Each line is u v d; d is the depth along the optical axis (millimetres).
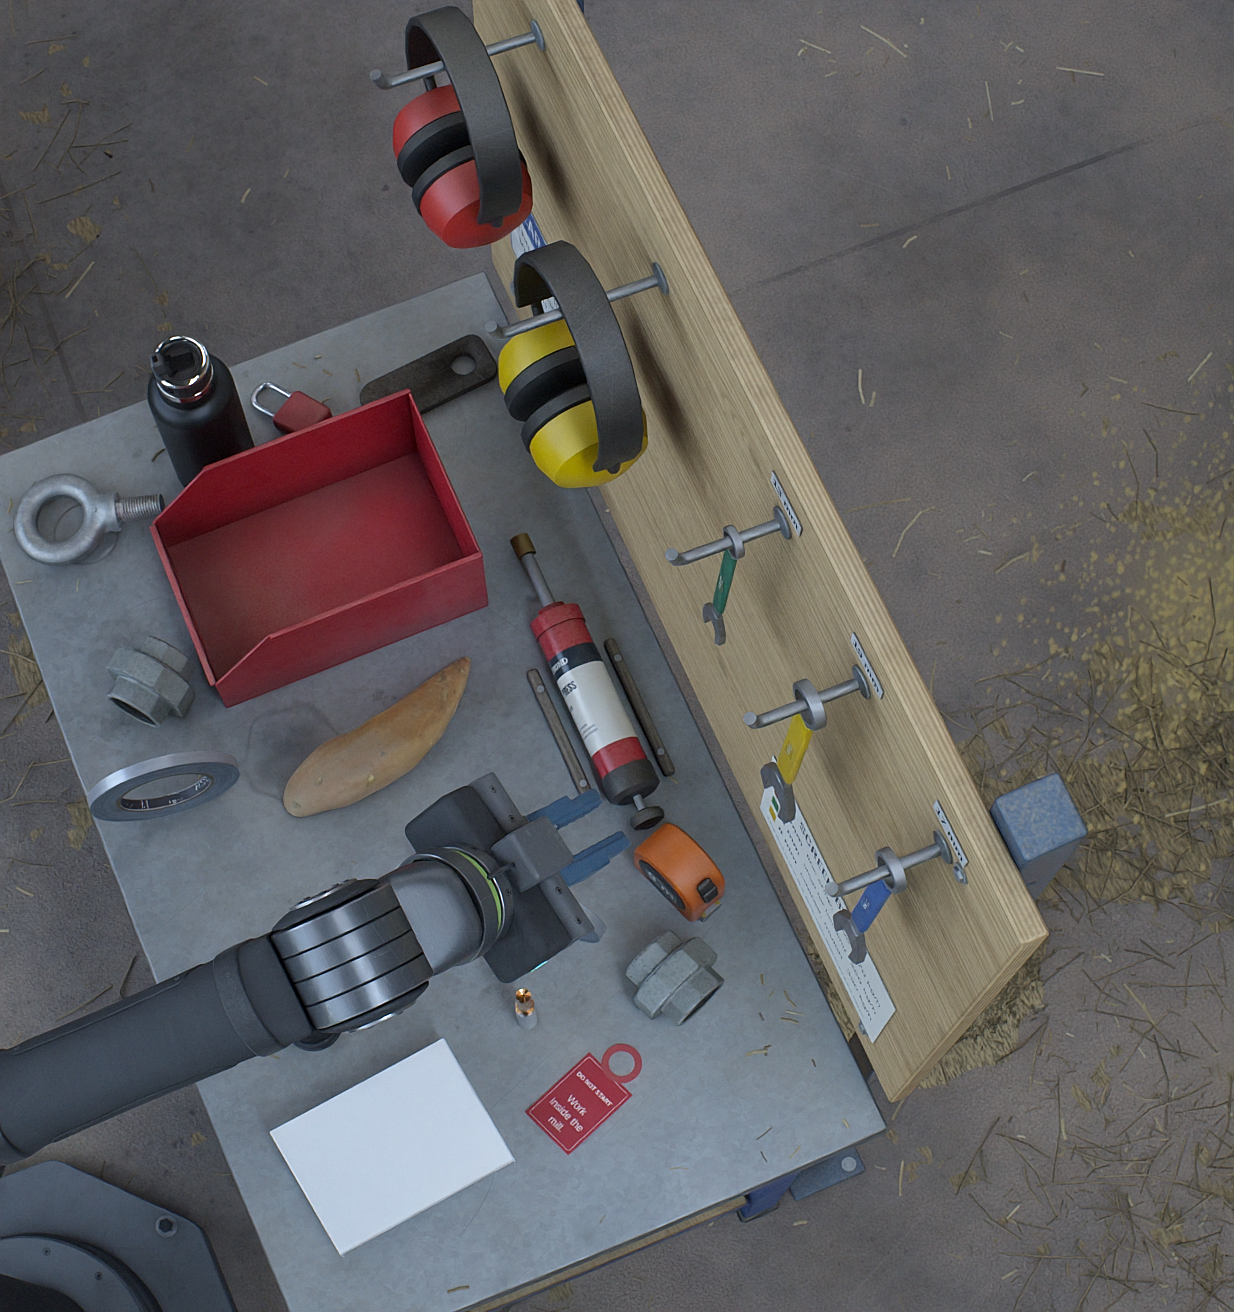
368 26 3295
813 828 1716
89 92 3243
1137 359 3121
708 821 1979
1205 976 2795
